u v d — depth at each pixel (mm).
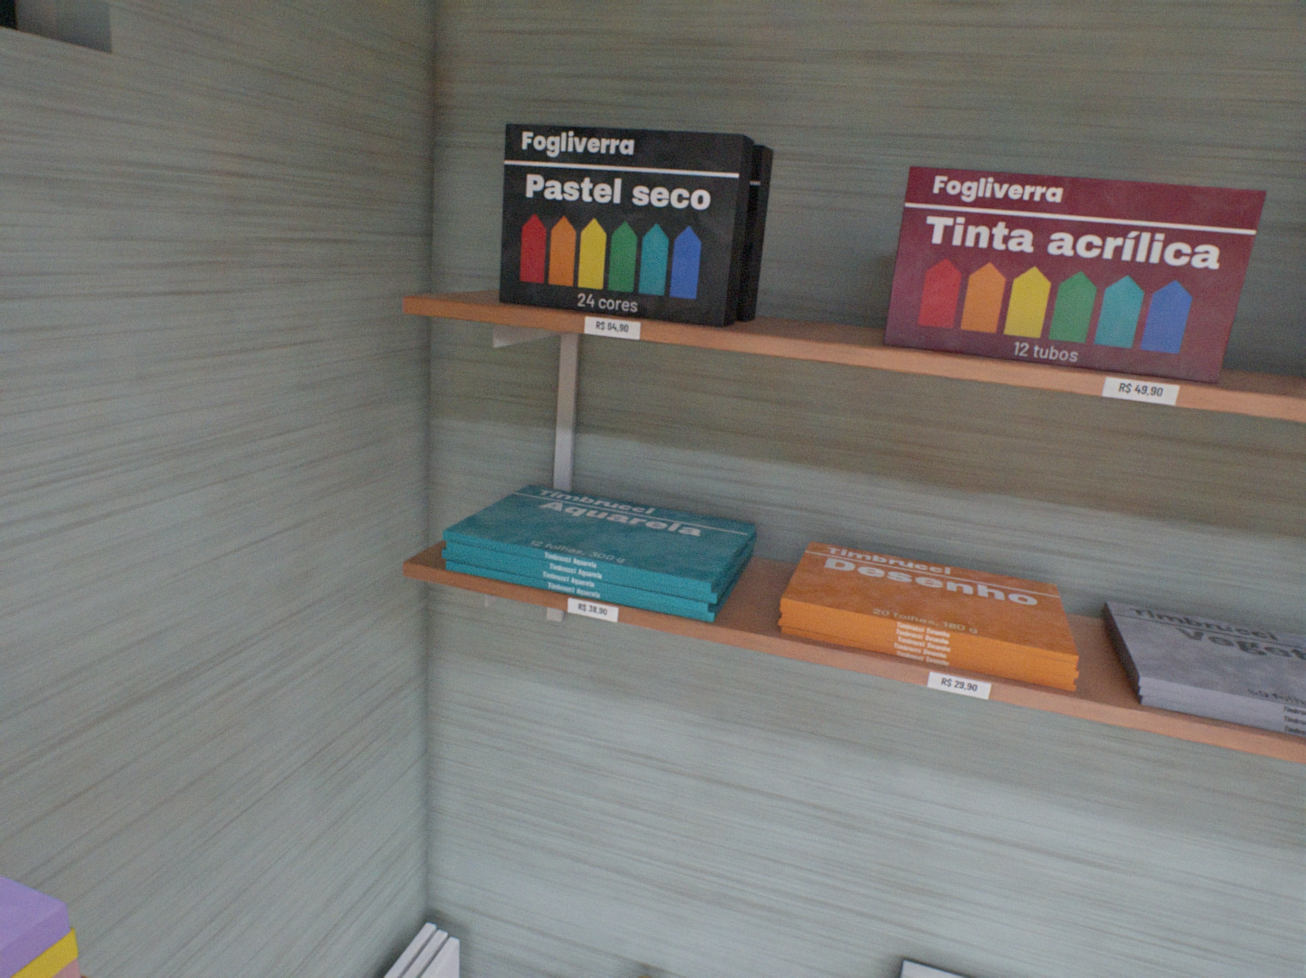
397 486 1247
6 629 713
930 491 1108
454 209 1205
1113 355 806
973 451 1079
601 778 1373
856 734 1223
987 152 990
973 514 1099
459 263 1223
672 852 1369
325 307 1032
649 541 1066
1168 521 1032
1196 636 962
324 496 1091
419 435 1281
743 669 1250
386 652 1292
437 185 1203
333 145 996
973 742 1175
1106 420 1024
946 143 1001
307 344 1013
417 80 1127
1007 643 883
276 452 993
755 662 1242
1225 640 958
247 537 971
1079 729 1127
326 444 1078
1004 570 1105
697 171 873
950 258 827
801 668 1223
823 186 1053
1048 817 1169
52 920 451
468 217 1201
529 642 1349
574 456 1245
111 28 711
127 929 890
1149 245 775
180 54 779
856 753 1231
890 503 1127
